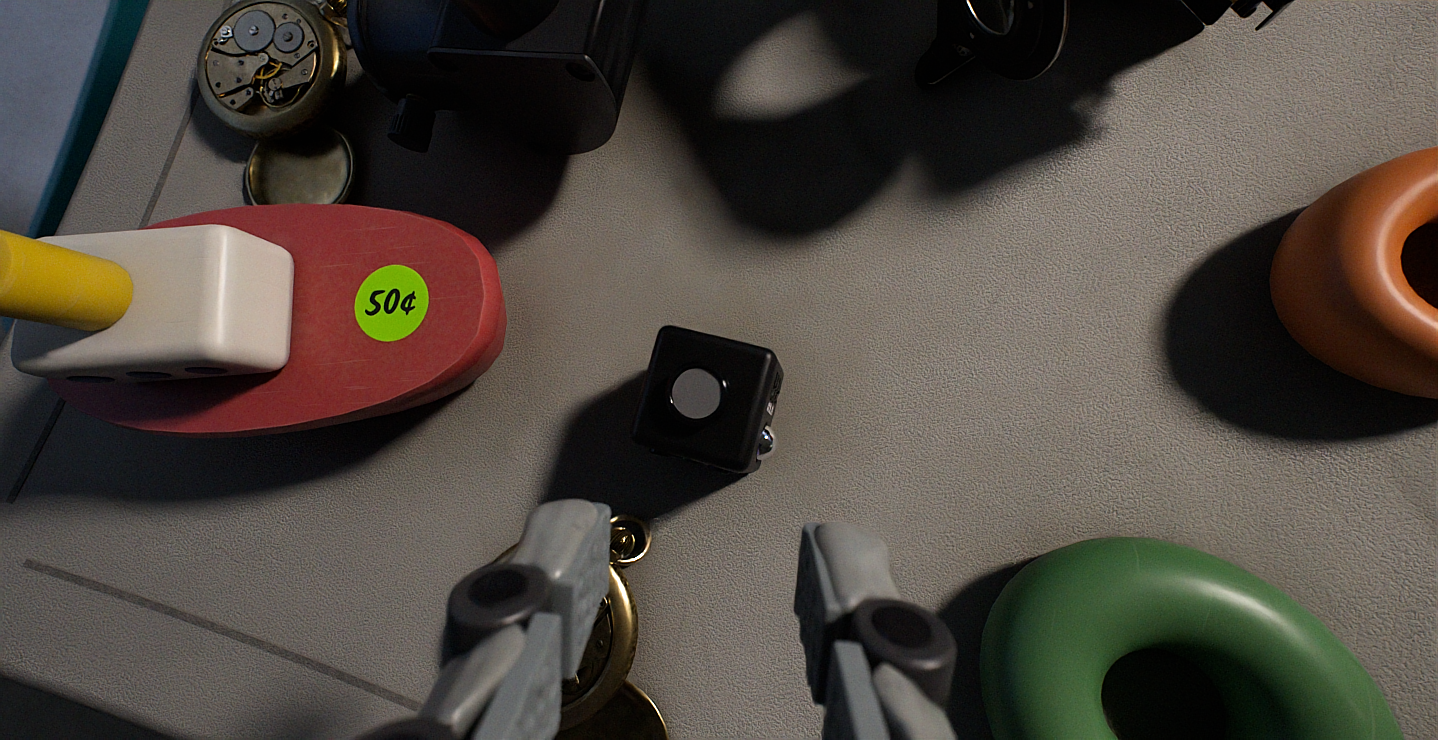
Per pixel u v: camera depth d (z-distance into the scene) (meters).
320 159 0.241
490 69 0.176
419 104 0.207
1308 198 0.181
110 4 0.797
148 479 0.235
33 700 1.083
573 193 0.222
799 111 0.211
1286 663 0.147
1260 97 0.186
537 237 0.222
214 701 0.217
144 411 0.196
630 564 0.190
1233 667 0.151
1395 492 0.168
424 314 0.184
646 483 0.202
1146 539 0.163
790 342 0.200
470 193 0.229
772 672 0.187
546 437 0.210
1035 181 0.193
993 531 0.181
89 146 0.792
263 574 0.221
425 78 0.200
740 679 0.188
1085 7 0.199
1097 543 0.163
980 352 0.189
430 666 0.206
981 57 0.182
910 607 0.092
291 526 0.222
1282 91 0.186
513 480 0.210
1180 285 0.182
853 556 0.102
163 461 0.235
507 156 0.229
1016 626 0.159
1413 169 0.157
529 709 0.078
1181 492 0.175
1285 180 0.182
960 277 0.193
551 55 0.162
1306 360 0.175
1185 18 0.193
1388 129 0.180
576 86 0.172
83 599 0.232
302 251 0.195
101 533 0.235
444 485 0.214
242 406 0.191
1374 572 0.167
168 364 0.172
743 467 0.165
